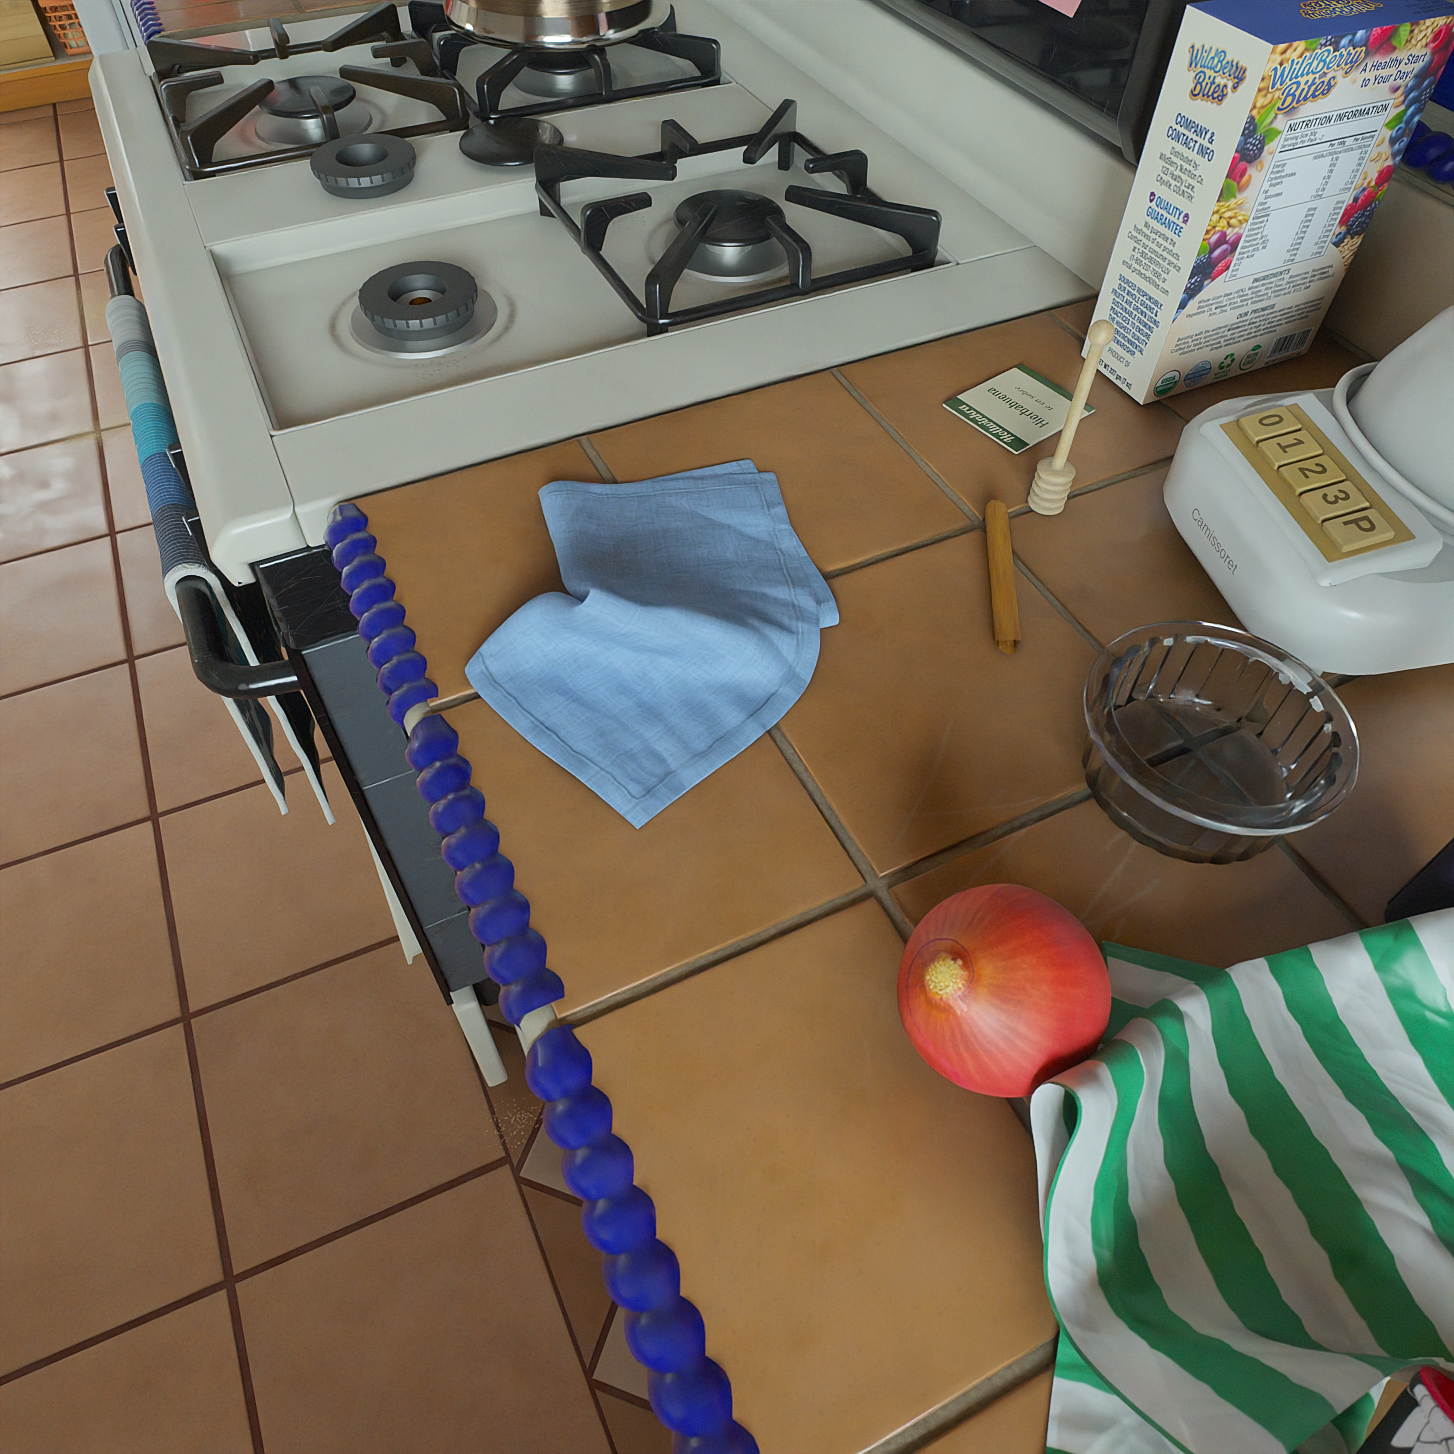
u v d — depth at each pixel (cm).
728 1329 32.9
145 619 177.6
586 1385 109.9
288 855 149.5
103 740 161.6
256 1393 108.7
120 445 207.2
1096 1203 33.5
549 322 73.8
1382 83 53.5
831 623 51.9
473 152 83.3
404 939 118.7
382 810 81.0
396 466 60.1
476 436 62.0
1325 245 61.0
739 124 90.0
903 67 86.6
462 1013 108.6
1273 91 50.6
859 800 45.6
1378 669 47.6
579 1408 108.6
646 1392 109.6
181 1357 110.5
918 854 44.0
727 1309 33.3
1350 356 68.4
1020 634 52.0
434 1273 116.3
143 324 96.9
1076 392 52.6
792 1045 38.8
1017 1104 37.8
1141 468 60.8
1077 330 69.6
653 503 57.3
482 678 49.2
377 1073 130.3
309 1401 108.4
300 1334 112.2
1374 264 65.0
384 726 74.6
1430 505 46.3
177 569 75.4
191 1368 109.9
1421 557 45.6
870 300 72.3
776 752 47.2
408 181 81.7
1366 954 38.5
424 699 48.5
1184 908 42.6
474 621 51.9
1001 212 80.3
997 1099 37.7
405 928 119.4
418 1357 111.2
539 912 42.0
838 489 58.7
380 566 53.9
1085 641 51.8
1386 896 43.1
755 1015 39.5
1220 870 43.8
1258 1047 37.6
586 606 45.2
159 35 100.7
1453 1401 28.6
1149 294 60.6
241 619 85.7
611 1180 35.5
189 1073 129.7
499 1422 107.6
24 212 266.9
